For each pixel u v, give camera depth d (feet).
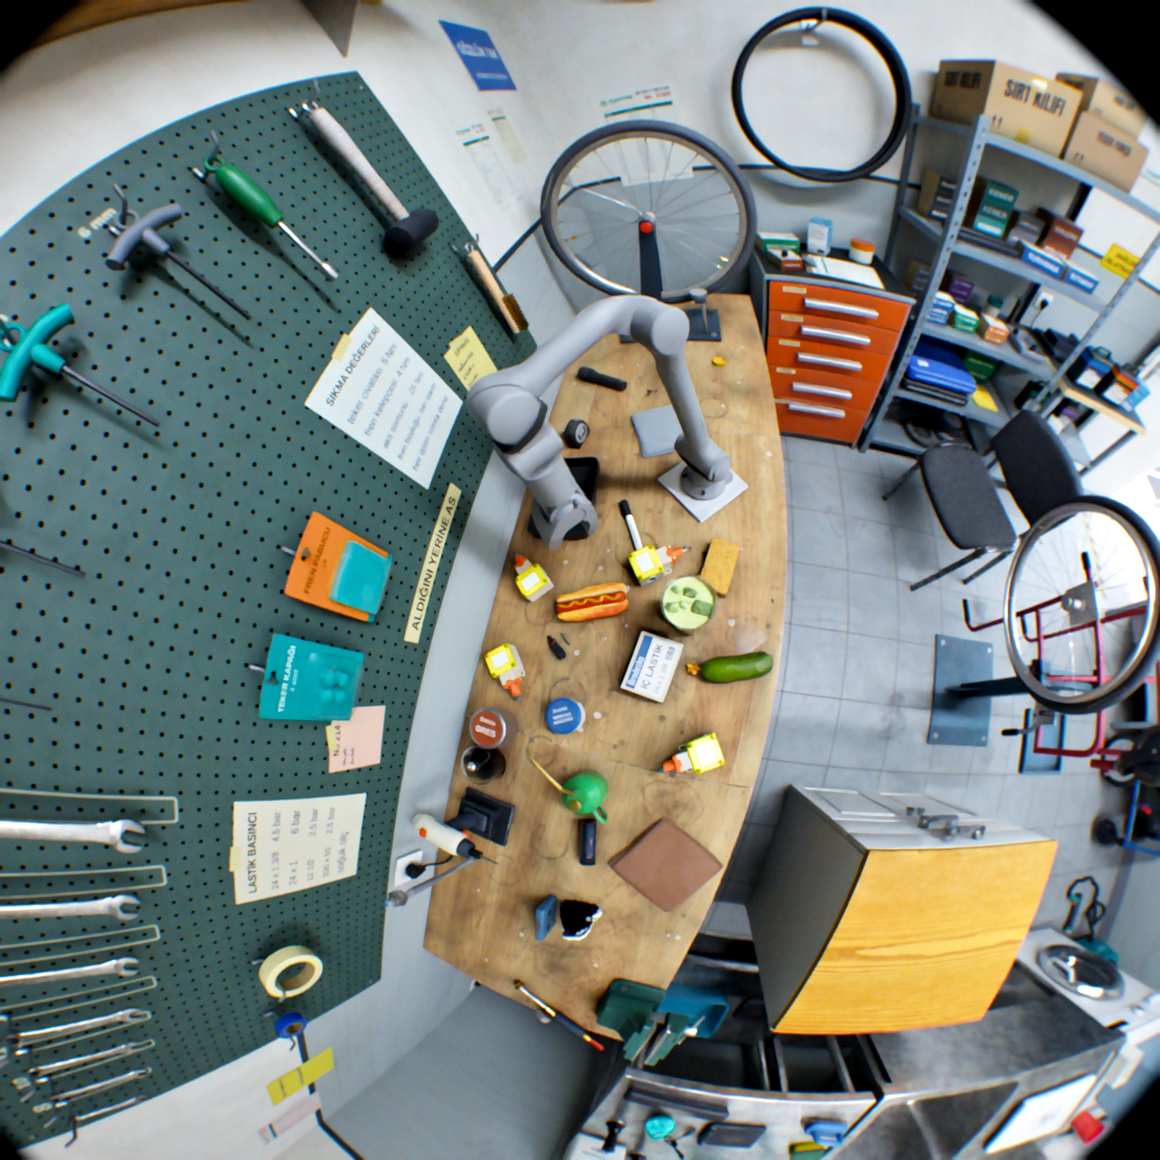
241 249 0.506
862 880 1.373
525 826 2.200
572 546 2.664
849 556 4.175
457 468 2.060
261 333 0.765
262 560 1.061
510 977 1.796
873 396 3.181
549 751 2.304
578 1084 1.531
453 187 1.234
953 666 2.971
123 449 0.459
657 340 1.064
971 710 2.635
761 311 3.000
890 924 1.091
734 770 1.835
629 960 1.600
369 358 1.273
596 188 2.522
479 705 2.591
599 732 2.222
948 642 3.095
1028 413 1.214
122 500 0.499
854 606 3.990
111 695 0.495
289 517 1.144
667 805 1.922
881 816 2.086
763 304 2.814
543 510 1.891
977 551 2.192
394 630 1.799
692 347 2.801
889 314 1.937
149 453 0.550
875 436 3.934
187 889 0.584
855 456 4.408
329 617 1.405
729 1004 2.290
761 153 1.266
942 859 1.087
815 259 2.156
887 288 1.722
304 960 0.856
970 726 2.579
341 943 1.276
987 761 2.259
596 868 1.939
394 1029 1.560
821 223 1.736
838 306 2.210
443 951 2.046
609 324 0.995
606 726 2.217
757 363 2.488
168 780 0.653
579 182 2.460
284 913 0.991
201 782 0.784
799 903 2.035
